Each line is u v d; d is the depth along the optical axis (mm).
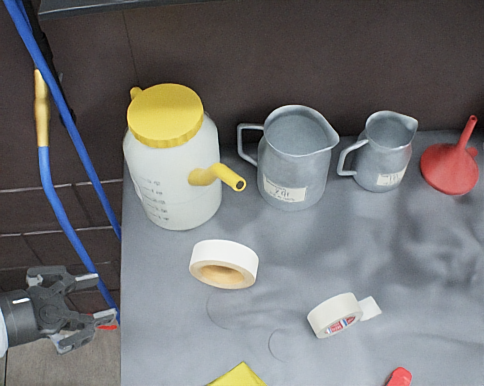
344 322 901
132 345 901
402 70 988
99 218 1326
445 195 1063
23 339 666
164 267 983
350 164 1106
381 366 877
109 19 827
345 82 1006
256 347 900
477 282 956
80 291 1691
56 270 760
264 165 974
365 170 1028
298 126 1038
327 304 852
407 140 1036
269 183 996
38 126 791
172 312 935
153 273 976
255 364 883
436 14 874
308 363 883
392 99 1057
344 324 899
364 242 1007
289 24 875
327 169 993
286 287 960
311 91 1019
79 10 533
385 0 844
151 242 1011
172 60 919
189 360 888
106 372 1751
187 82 968
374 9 859
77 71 913
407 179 1084
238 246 884
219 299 948
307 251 999
